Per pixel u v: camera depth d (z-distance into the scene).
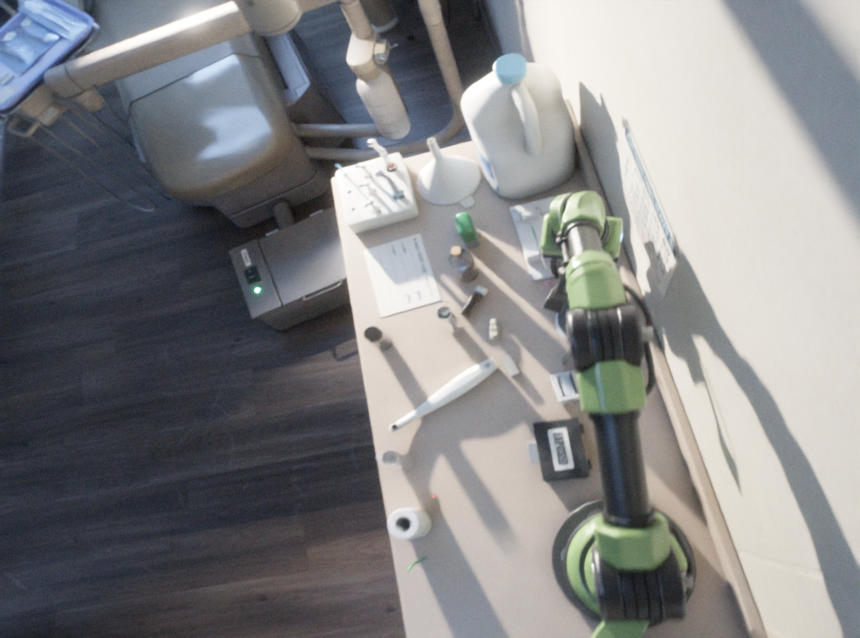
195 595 1.813
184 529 1.893
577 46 0.854
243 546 1.832
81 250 2.386
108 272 2.317
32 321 2.318
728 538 0.767
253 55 1.813
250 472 1.909
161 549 1.887
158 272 2.263
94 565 1.918
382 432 0.969
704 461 0.805
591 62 0.796
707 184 0.499
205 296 2.178
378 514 1.776
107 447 2.055
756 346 0.493
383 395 0.990
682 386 0.811
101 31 2.085
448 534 0.893
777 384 0.471
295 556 1.787
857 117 0.279
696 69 0.452
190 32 1.361
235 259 1.986
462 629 0.845
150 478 1.979
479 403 0.950
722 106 0.424
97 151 2.558
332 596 1.725
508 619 0.836
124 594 1.864
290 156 1.975
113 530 1.945
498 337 0.974
